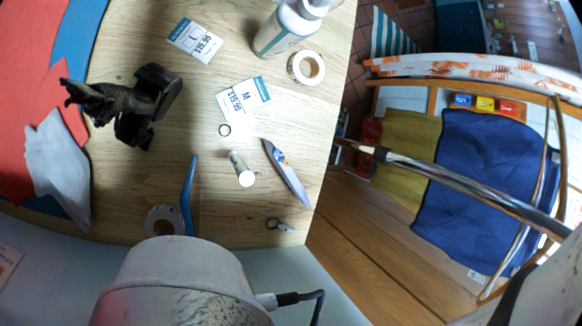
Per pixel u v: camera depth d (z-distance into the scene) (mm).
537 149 139
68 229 189
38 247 103
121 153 226
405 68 994
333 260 435
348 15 307
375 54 1407
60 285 95
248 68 275
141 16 167
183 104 251
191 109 259
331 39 313
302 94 328
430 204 429
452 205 368
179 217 284
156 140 249
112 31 151
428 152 536
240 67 269
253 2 234
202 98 261
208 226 330
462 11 1154
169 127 252
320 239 525
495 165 258
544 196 114
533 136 148
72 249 171
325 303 271
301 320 231
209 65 248
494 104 510
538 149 136
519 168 191
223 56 252
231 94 265
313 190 407
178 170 278
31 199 113
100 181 216
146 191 262
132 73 197
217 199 323
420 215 455
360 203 903
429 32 1696
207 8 210
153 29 187
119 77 189
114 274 191
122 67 185
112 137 211
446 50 1634
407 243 558
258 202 359
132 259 59
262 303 77
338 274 384
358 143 383
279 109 320
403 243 556
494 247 225
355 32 1269
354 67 1373
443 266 414
